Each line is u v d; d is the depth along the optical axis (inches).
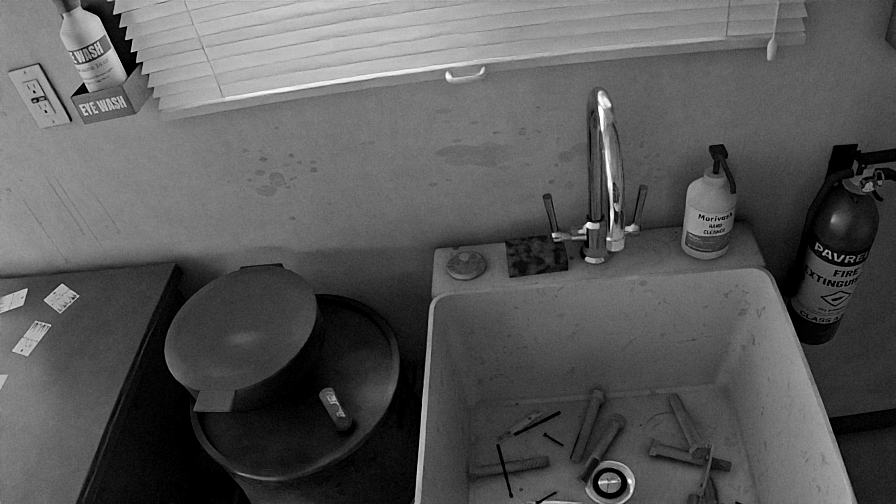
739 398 43.46
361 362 41.87
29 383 38.99
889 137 36.40
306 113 37.87
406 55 33.28
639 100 36.10
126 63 35.40
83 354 40.17
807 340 43.77
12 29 33.95
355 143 39.28
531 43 32.98
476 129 38.17
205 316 38.94
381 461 39.80
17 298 45.85
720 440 43.13
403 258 46.19
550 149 38.91
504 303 41.78
